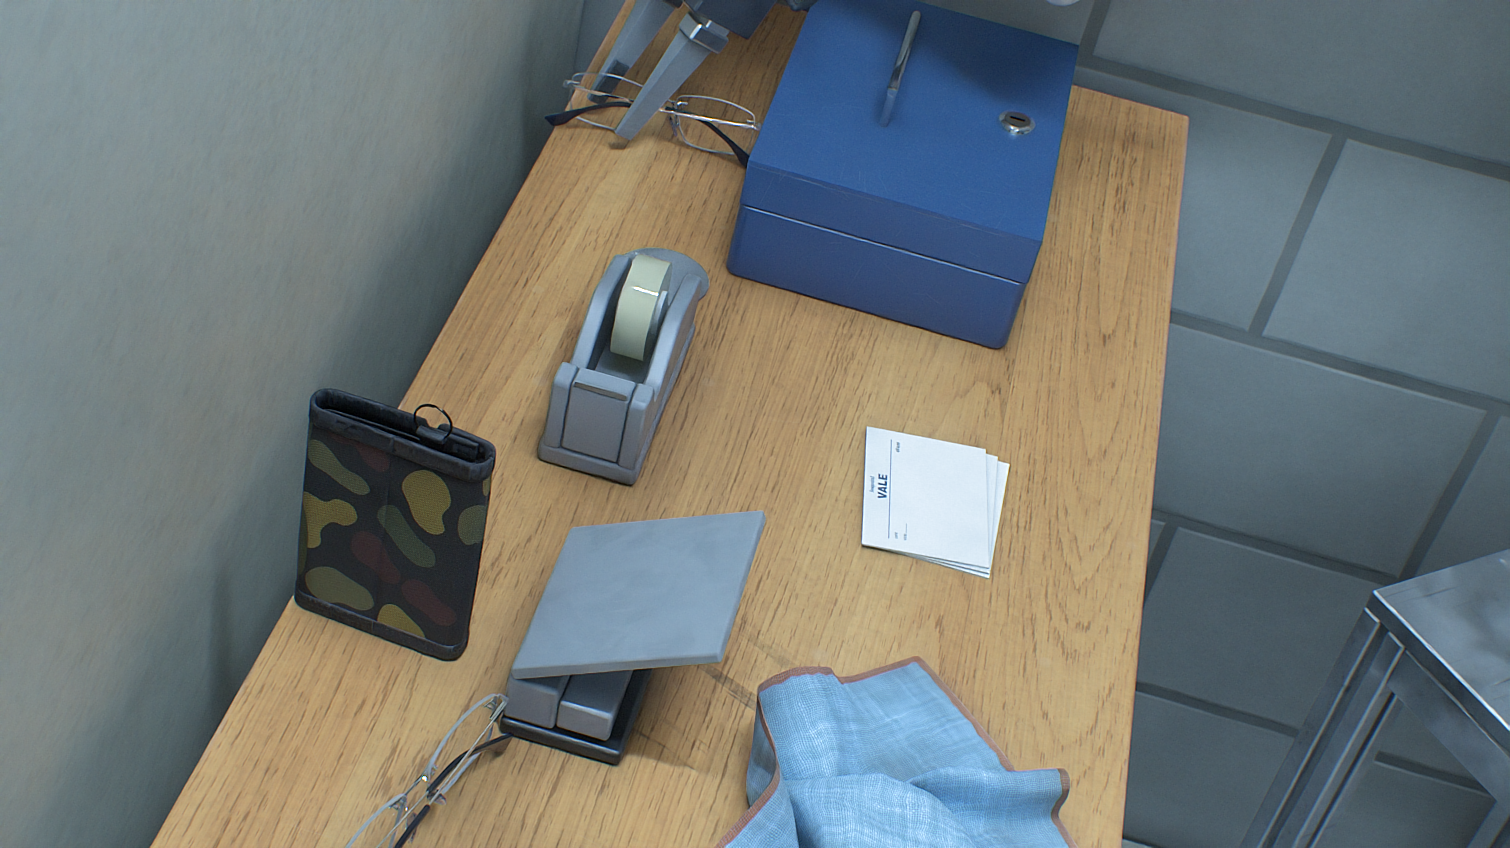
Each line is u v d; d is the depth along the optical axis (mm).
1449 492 1788
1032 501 1214
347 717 1001
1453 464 1770
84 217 774
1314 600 1885
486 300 1261
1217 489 1835
